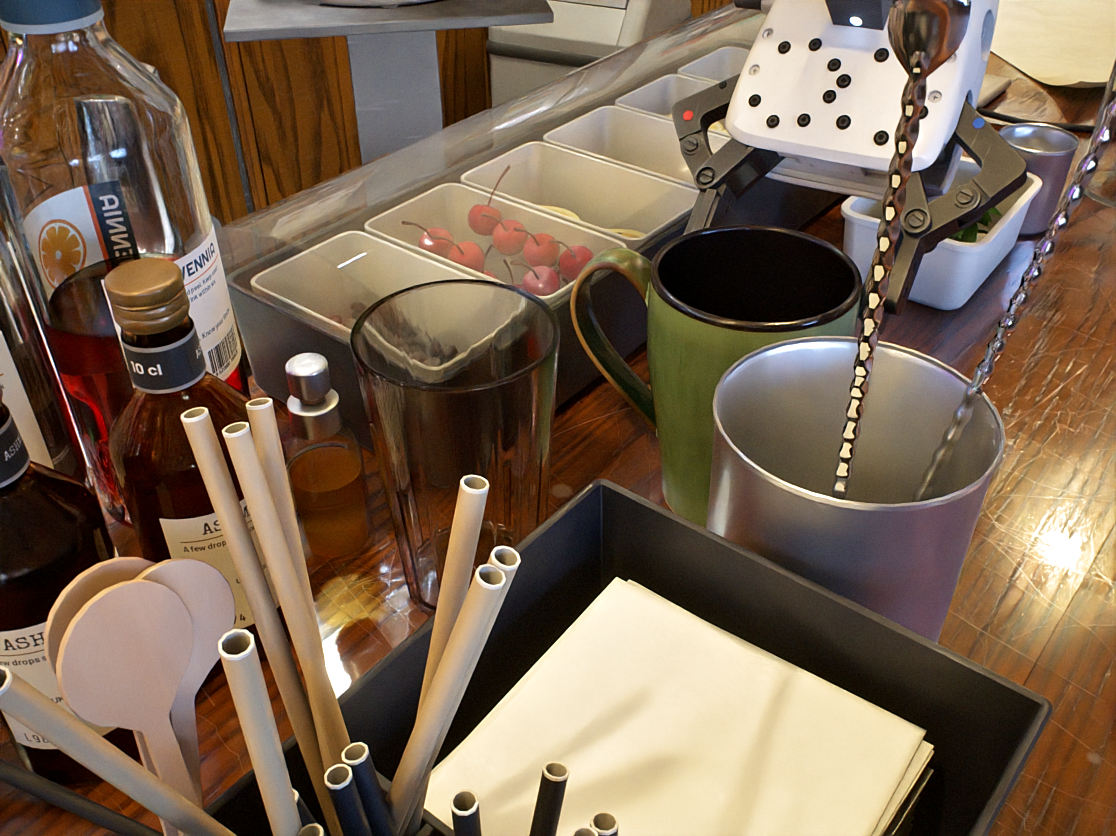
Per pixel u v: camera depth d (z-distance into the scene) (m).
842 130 0.468
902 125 0.229
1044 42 1.055
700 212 0.495
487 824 0.291
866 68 0.466
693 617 0.350
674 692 0.326
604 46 2.234
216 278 0.460
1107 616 0.459
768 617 0.348
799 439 0.421
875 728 0.315
